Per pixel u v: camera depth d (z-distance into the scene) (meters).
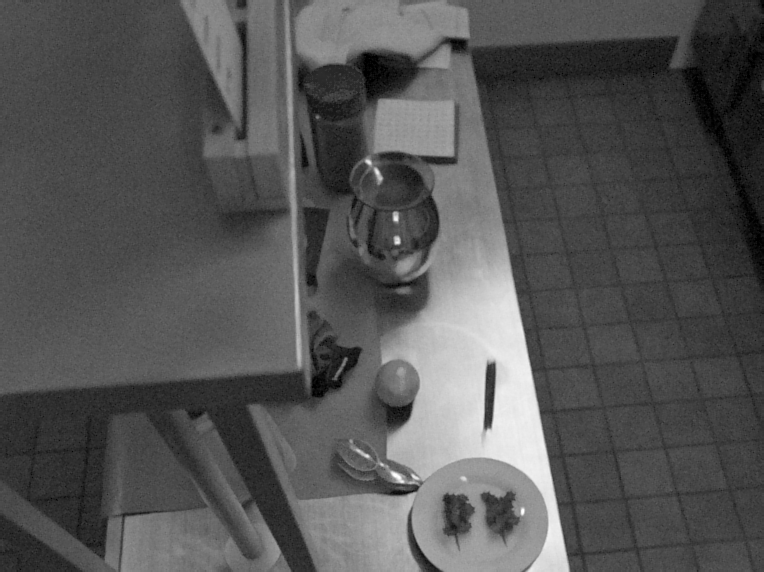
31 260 0.362
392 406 0.903
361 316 0.959
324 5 1.222
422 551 0.803
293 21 0.469
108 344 0.342
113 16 0.442
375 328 0.951
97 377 0.334
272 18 0.386
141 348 0.341
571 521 1.833
